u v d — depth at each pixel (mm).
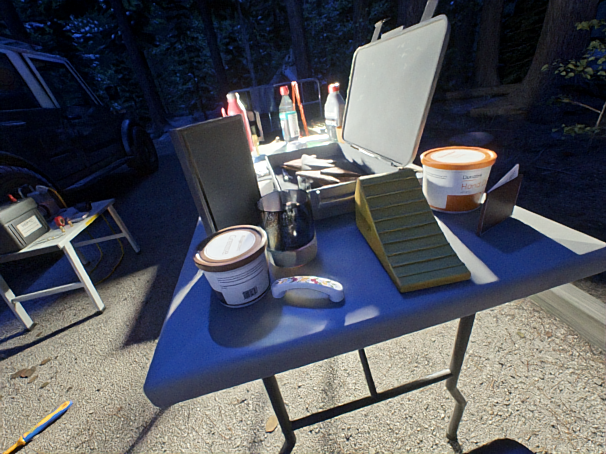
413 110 482
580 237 347
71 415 974
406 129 503
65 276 1900
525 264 318
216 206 411
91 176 2958
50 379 1130
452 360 560
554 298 1036
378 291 316
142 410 958
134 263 1928
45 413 993
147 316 1405
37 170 2255
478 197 435
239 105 1098
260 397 944
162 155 6351
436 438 761
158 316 1393
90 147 3170
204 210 390
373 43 607
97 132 3399
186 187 3527
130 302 1531
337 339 273
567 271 312
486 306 305
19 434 932
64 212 1720
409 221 359
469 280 309
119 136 3972
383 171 557
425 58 450
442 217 446
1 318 1564
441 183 435
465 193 426
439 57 406
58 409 977
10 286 1889
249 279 307
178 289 376
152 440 864
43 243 1299
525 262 321
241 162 456
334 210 500
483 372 905
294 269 378
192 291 367
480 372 907
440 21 410
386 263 334
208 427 878
